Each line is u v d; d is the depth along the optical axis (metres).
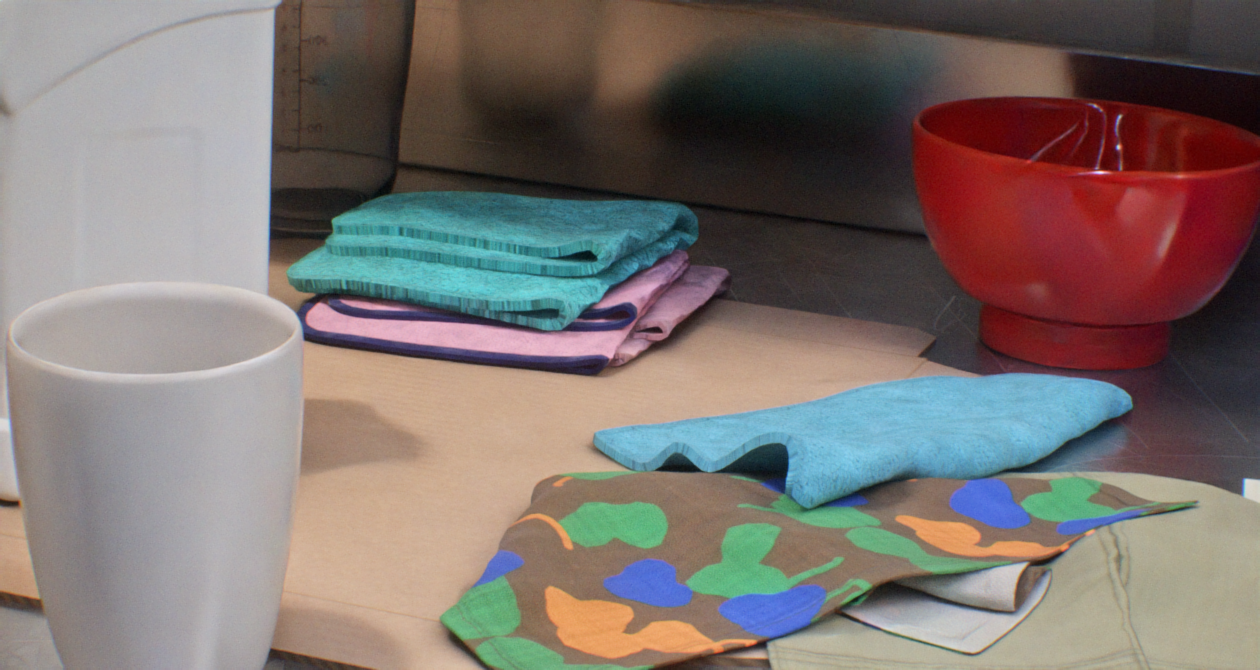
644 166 1.412
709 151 1.398
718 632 0.854
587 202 1.241
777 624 0.857
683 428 1.039
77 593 0.776
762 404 1.087
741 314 1.208
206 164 0.931
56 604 0.785
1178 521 0.917
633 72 1.402
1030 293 1.142
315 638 0.838
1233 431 1.096
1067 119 1.248
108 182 0.917
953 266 1.167
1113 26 1.357
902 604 0.888
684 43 1.390
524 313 1.130
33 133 0.900
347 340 1.126
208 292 0.820
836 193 1.381
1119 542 0.892
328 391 1.072
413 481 0.979
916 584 0.892
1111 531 0.901
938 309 1.245
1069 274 1.128
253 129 0.935
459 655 0.832
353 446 1.011
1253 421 1.110
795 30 1.369
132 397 0.748
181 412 0.752
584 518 0.913
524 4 1.414
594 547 0.900
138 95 0.913
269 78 0.935
